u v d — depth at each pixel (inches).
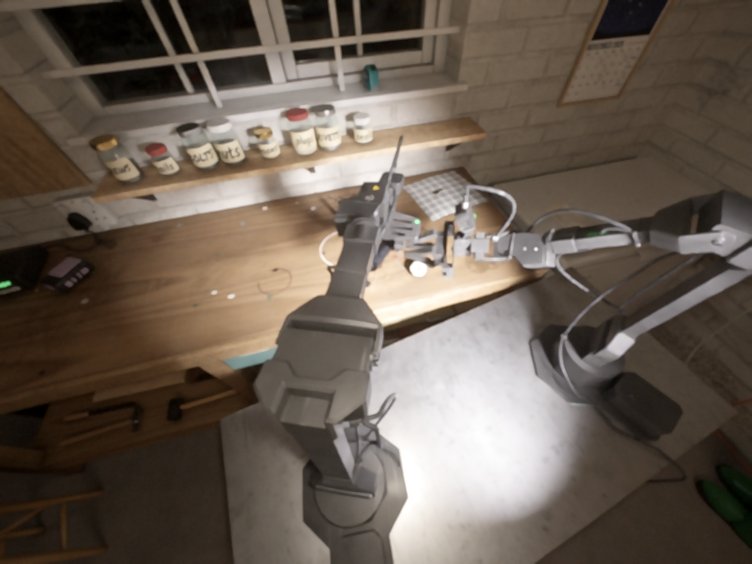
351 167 43.25
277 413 8.63
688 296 16.24
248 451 23.14
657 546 44.22
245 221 40.82
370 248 14.17
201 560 44.80
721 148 45.13
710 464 50.54
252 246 37.62
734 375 50.01
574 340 24.83
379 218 17.64
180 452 54.21
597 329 24.19
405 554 19.11
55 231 39.00
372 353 10.14
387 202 18.07
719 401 24.39
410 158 44.66
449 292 32.15
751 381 47.90
